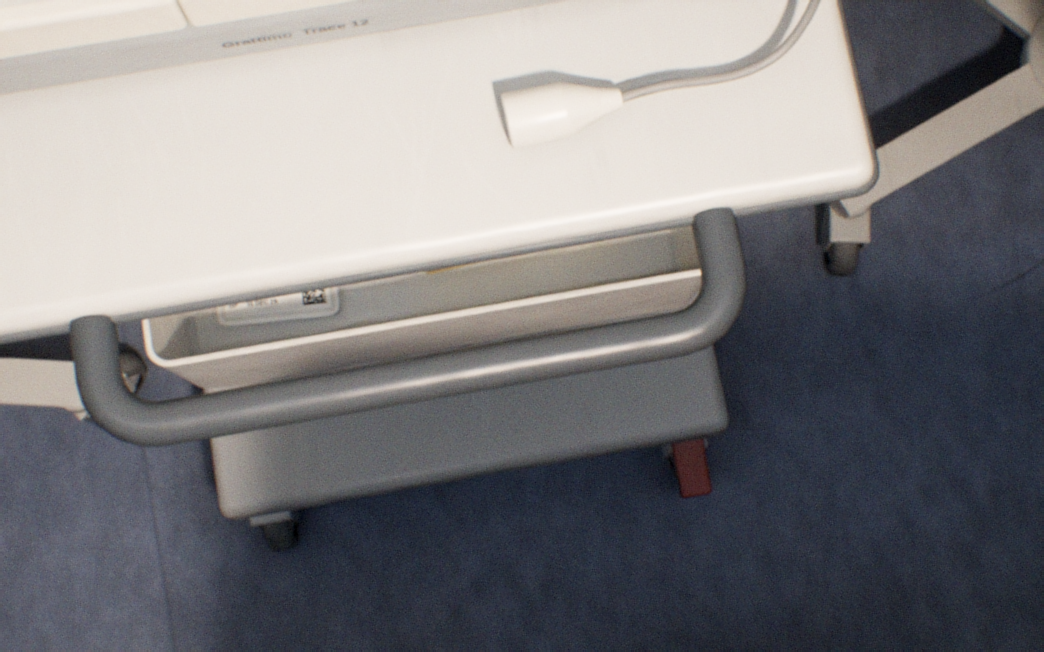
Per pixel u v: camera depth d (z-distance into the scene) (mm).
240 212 876
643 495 1705
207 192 879
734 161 877
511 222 873
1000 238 1753
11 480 1720
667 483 1707
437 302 1333
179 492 1714
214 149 883
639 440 1568
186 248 873
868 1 1809
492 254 881
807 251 1754
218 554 1701
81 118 888
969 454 1708
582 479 1710
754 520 1698
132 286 869
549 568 1692
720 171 876
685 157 878
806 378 1727
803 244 1756
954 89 1787
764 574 1687
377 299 1334
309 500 1563
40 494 1717
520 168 878
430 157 880
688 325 864
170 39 851
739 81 886
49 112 889
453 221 873
